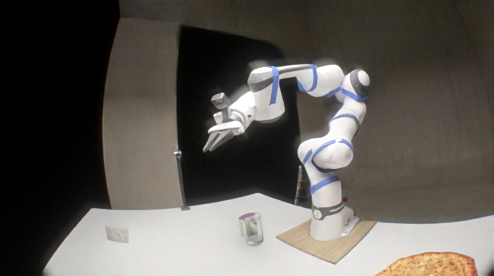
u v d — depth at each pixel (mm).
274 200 1063
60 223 289
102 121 1523
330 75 691
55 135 503
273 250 491
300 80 693
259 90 573
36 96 330
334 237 483
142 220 645
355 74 679
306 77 654
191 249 477
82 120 951
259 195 1201
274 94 584
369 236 441
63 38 550
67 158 612
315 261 388
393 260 264
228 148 2419
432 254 188
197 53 2487
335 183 556
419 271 162
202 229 663
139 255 349
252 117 608
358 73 678
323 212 526
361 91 671
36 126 317
